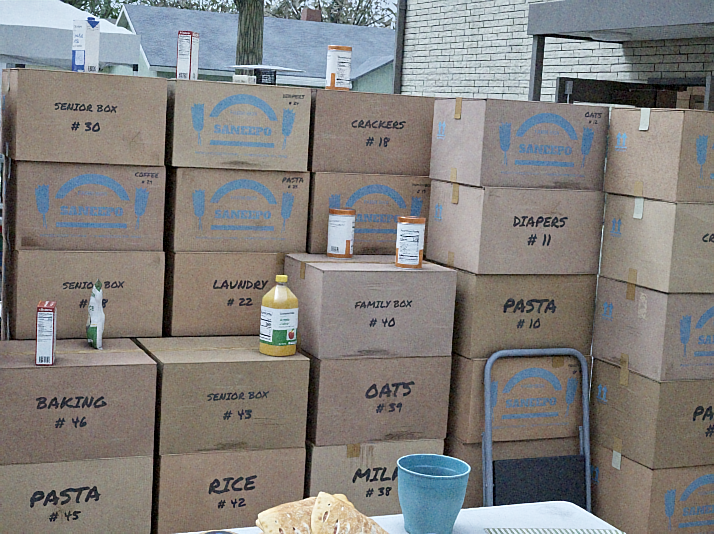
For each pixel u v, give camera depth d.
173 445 3.860
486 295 4.171
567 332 4.325
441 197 4.383
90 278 4.098
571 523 3.039
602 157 4.278
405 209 4.537
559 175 4.220
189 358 3.898
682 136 3.893
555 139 4.193
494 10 12.112
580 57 10.702
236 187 4.279
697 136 3.914
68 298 4.078
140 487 3.830
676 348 4.011
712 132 3.936
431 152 4.457
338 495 2.818
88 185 4.064
